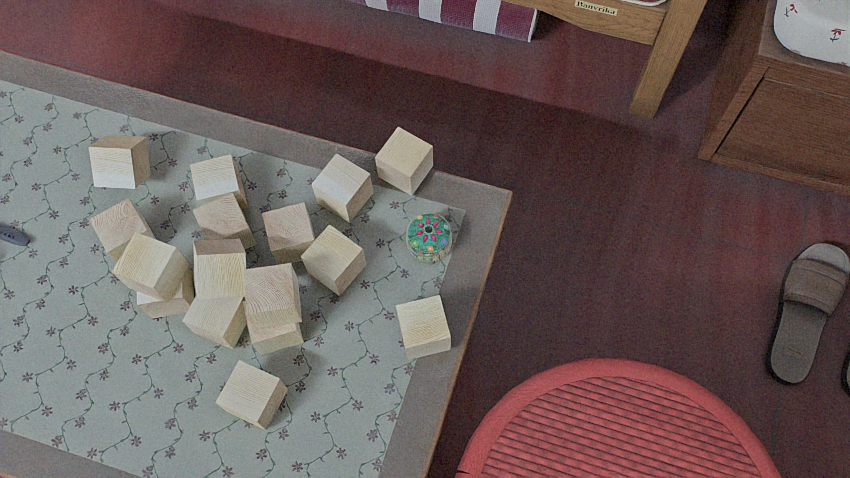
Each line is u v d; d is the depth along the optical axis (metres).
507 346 1.372
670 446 0.913
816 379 1.340
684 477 0.900
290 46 1.631
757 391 1.333
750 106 1.279
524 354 1.366
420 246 0.942
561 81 1.585
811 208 1.464
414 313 0.886
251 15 1.664
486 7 1.525
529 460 0.911
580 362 0.960
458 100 1.572
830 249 1.399
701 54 1.603
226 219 0.936
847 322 1.377
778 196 1.475
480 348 1.372
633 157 1.513
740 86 1.245
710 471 0.902
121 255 0.945
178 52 1.631
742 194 1.478
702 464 0.905
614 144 1.525
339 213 0.980
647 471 0.904
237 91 1.590
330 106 1.572
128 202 0.948
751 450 0.911
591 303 1.400
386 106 1.570
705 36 1.620
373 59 1.615
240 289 0.869
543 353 1.366
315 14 1.662
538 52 1.613
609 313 1.392
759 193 1.478
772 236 1.444
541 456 0.912
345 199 0.944
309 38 1.638
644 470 0.905
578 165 1.509
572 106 1.561
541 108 1.561
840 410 1.319
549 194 1.486
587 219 1.464
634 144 1.525
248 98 1.583
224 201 0.946
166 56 1.627
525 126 1.545
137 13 1.672
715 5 1.650
